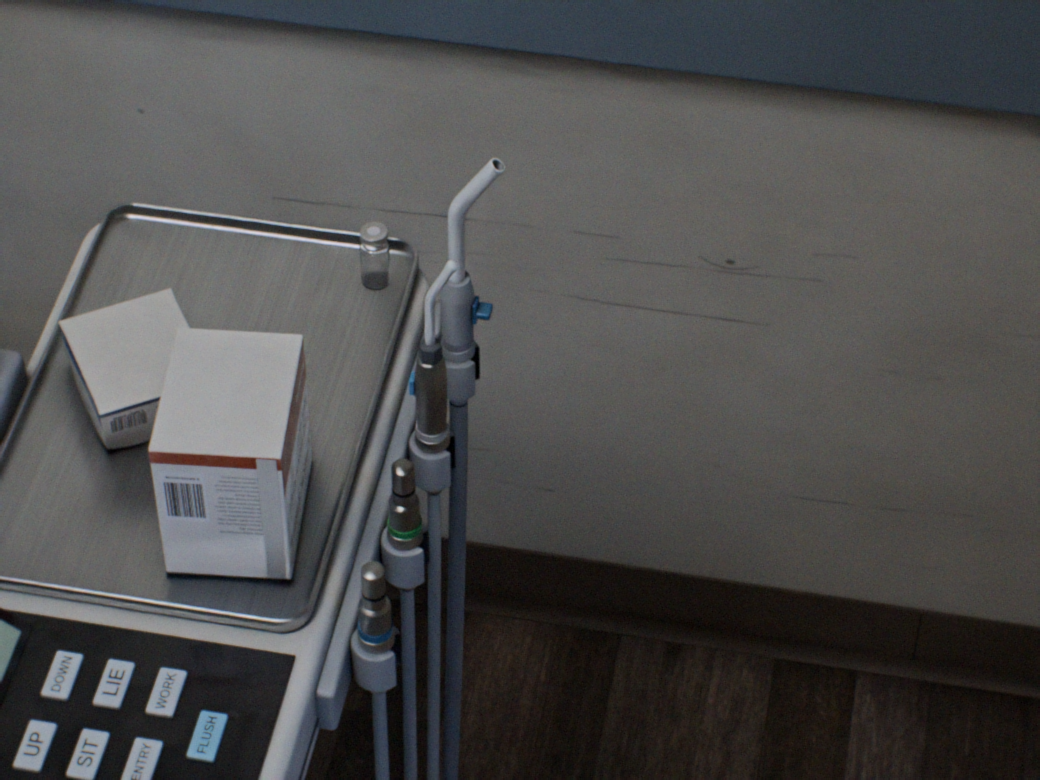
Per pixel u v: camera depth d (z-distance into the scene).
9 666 1.637
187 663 1.643
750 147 2.400
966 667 2.875
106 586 1.686
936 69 2.260
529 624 2.944
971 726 2.845
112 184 2.598
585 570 2.883
